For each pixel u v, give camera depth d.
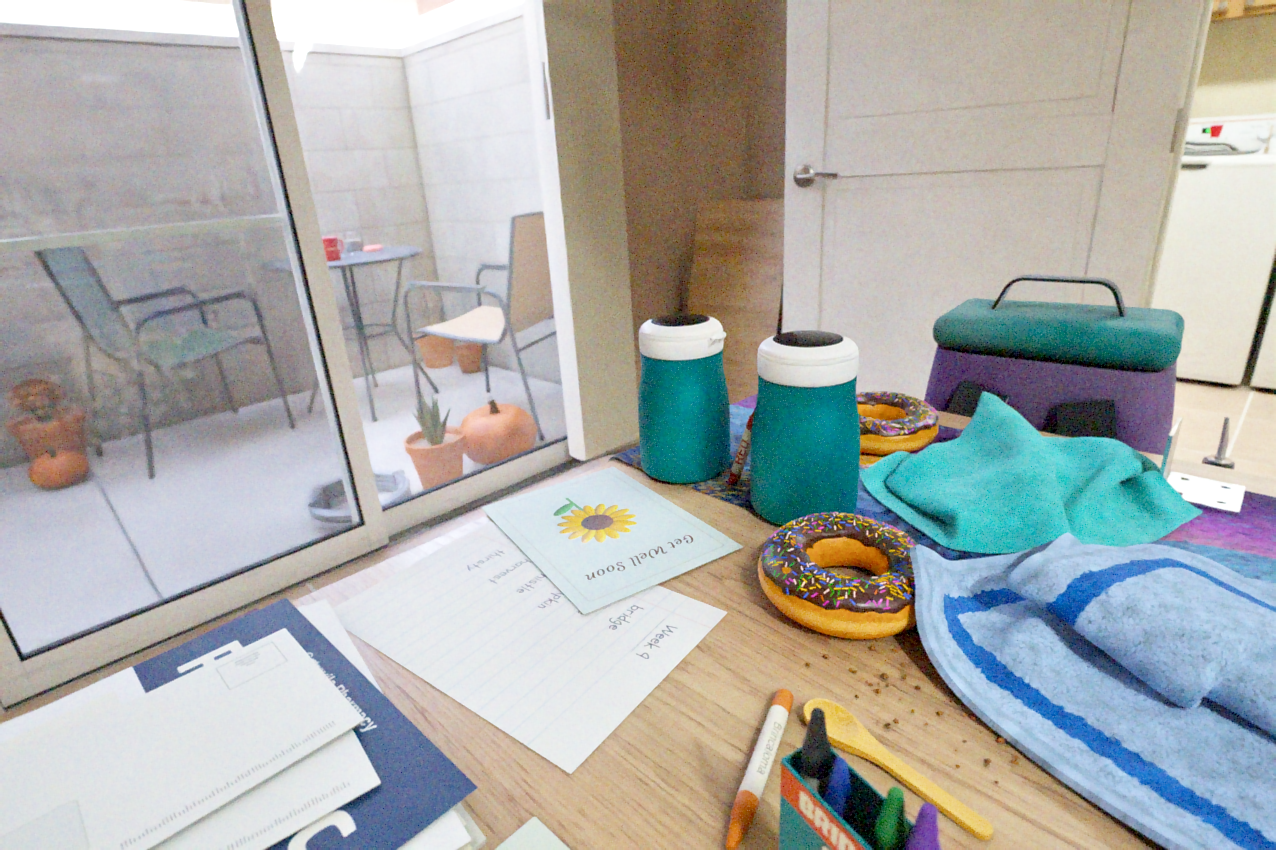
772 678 0.350
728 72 2.210
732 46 2.171
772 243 2.221
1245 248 2.612
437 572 0.464
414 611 0.422
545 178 2.015
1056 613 0.344
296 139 1.588
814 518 0.436
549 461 2.419
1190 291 2.775
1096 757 0.286
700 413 0.542
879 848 0.191
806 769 0.216
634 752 0.310
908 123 1.697
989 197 1.645
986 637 0.360
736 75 2.192
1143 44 1.387
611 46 2.009
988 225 1.666
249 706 0.328
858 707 0.327
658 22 2.272
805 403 0.453
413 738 0.310
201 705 0.331
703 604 0.411
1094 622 0.330
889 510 0.505
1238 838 0.248
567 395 2.264
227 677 0.349
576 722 0.328
